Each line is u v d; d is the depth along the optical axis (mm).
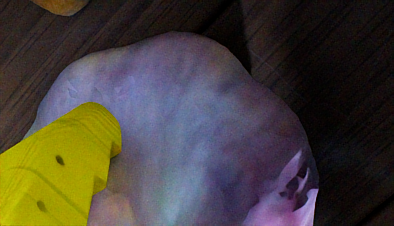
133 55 188
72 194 151
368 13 195
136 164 179
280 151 180
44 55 220
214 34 206
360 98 201
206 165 177
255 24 203
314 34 199
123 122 181
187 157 178
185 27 207
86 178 155
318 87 203
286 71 204
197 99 180
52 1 203
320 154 207
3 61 223
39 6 216
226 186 177
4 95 226
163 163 178
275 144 180
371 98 200
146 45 188
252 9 202
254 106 182
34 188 145
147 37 211
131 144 180
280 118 184
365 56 198
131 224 178
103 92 184
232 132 178
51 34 218
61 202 148
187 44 187
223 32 205
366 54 197
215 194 176
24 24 219
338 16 197
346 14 196
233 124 179
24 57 221
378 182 205
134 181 179
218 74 184
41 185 147
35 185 146
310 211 187
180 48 186
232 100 181
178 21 207
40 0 204
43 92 223
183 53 184
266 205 178
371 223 209
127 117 181
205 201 176
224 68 185
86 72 188
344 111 203
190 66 183
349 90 201
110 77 186
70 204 150
